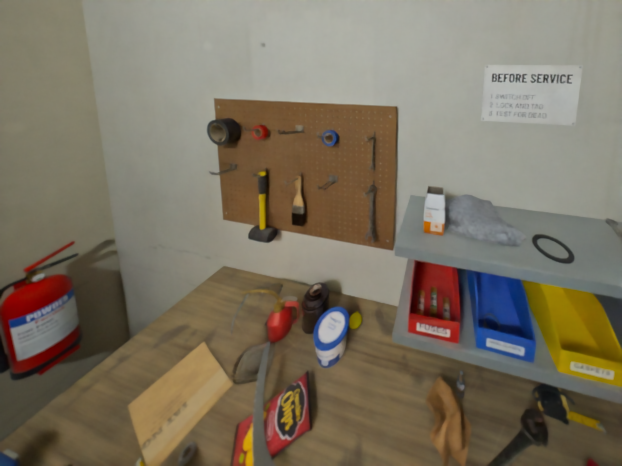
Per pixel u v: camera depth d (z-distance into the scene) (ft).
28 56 2.678
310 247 2.716
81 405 1.678
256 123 2.579
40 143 2.788
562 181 2.037
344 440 1.551
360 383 1.857
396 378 1.897
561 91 1.948
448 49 2.114
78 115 3.070
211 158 2.885
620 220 1.974
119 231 3.442
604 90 1.887
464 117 2.155
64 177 2.980
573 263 1.449
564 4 1.877
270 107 2.514
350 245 2.592
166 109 2.951
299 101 2.516
